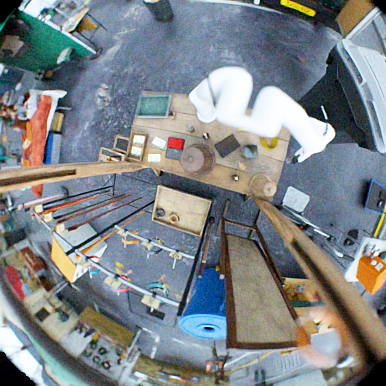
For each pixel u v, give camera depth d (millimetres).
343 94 584
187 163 732
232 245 1211
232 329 378
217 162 921
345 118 677
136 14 1391
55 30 664
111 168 818
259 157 871
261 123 344
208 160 802
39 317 2175
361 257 835
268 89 314
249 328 389
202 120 881
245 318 445
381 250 754
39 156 1515
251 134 855
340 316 123
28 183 310
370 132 460
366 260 752
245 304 535
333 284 188
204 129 899
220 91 406
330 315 117
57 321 2660
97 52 1615
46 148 1931
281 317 442
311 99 1000
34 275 2523
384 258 707
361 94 407
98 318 2516
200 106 625
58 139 1991
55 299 3588
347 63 377
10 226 3194
